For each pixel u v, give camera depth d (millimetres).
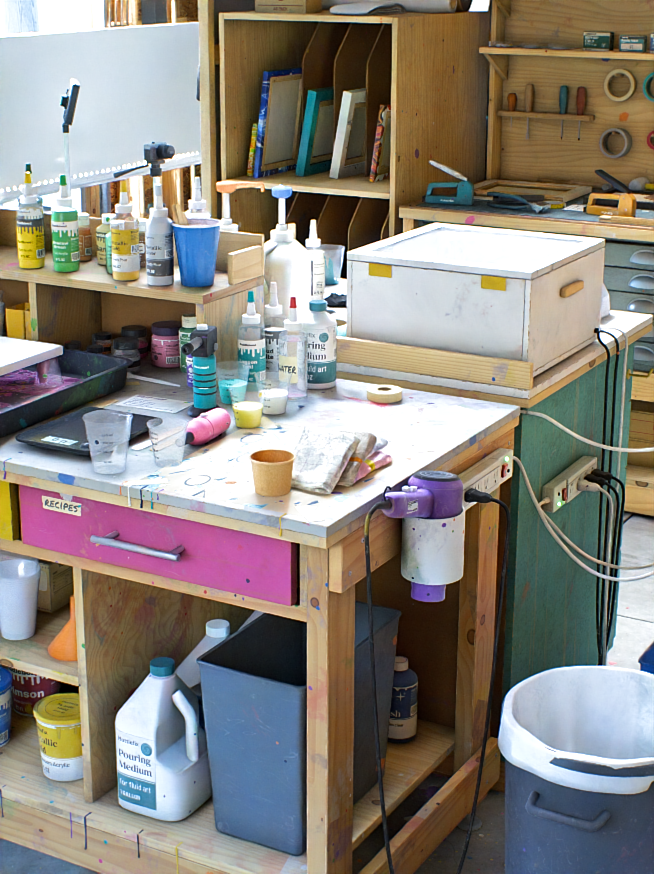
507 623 3083
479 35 5282
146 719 2697
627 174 5224
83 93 6210
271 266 3160
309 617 2393
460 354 2960
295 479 2428
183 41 6760
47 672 2762
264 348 2948
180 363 3092
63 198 3062
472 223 4768
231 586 2440
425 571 2459
